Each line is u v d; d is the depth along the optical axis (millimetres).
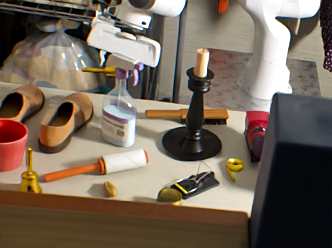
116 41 2256
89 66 2919
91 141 2094
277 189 275
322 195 278
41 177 1939
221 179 2062
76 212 306
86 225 301
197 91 2028
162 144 2141
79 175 1971
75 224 300
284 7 2393
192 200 1969
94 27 2244
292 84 2675
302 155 267
